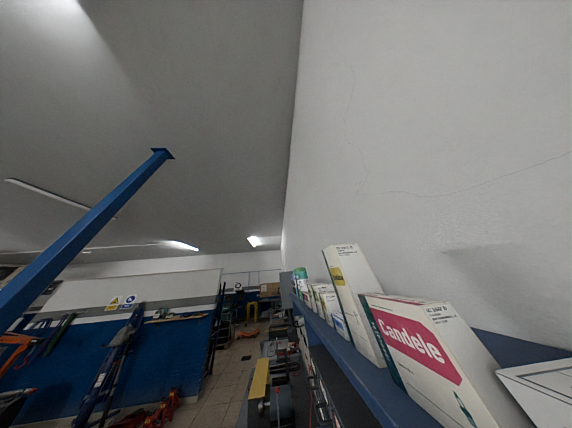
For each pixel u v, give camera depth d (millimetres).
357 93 477
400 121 334
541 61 161
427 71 272
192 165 2090
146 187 2444
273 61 1168
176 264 7659
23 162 1813
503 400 76
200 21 963
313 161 997
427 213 292
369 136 438
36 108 1319
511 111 183
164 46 1048
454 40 231
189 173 2231
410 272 340
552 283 165
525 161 176
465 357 86
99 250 5565
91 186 2310
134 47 1040
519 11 172
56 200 2559
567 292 157
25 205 2614
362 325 182
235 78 1245
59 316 2564
